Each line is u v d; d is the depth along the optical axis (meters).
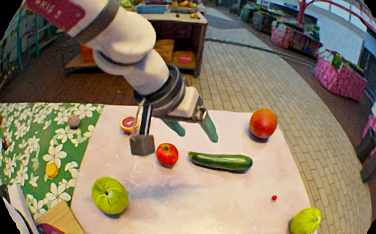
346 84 3.058
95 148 0.507
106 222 0.340
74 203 0.350
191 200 0.434
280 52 4.753
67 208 0.314
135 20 0.142
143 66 0.176
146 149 0.191
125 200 0.343
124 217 0.365
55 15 0.076
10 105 0.546
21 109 0.552
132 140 0.193
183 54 2.724
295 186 0.486
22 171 0.335
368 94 4.905
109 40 0.127
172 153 0.474
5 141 0.340
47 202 0.310
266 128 0.574
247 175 0.512
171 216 0.391
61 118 0.572
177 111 0.231
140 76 0.180
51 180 0.371
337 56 2.941
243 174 0.514
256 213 0.414
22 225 0.080
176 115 0.245
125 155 0.511
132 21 0.137
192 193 0.450
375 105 1.629
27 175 0.337
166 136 0.594
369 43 3.814
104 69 0.159
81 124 0.570
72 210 0.331
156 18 1.872
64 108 0.617
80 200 0.363
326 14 10.250
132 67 0.168
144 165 0.496
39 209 0.275
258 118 0.594
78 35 0.109
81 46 2.045
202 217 0.399
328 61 3.145
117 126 0.595
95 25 0.106
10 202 0.102
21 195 0.155
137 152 0.192
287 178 0.511
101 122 0.597
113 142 0.540
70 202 0.346
